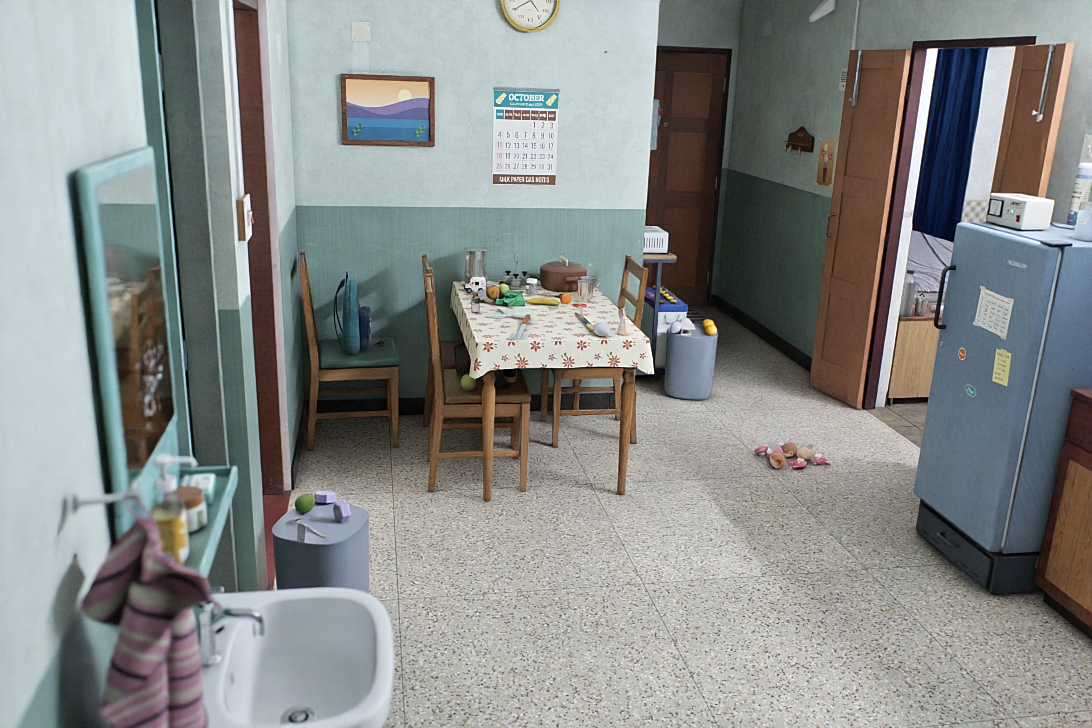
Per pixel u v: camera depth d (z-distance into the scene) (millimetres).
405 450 4781
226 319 2774
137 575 1261
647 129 5041
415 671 3035
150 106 2496
